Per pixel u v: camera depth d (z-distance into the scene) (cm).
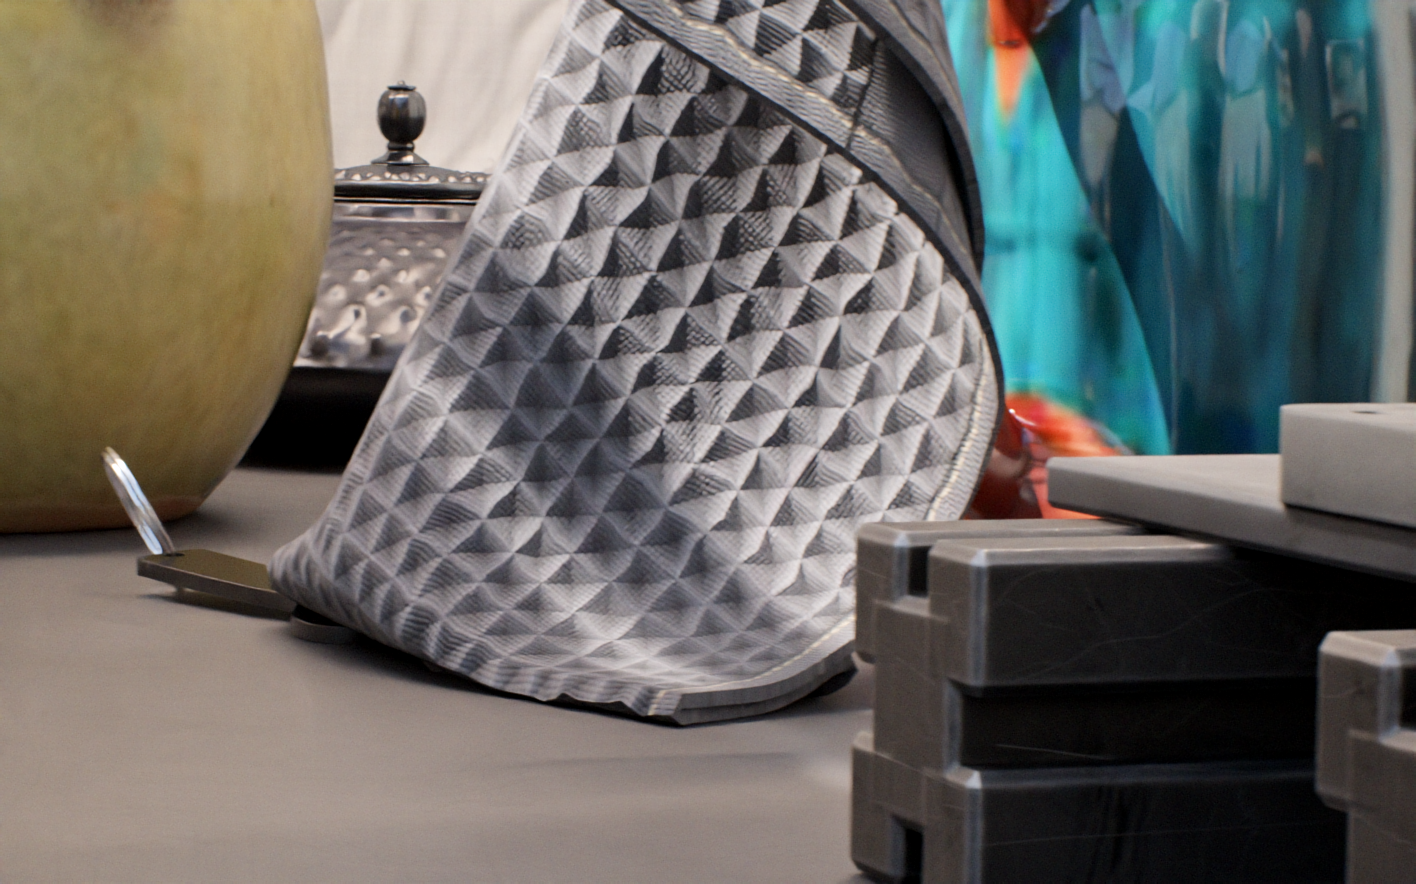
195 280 102.6
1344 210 84.9
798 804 66.6
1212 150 84.7
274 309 105.5
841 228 80.8
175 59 101.7
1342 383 85.1
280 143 104.7
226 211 102.9
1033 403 86.2
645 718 75.3
